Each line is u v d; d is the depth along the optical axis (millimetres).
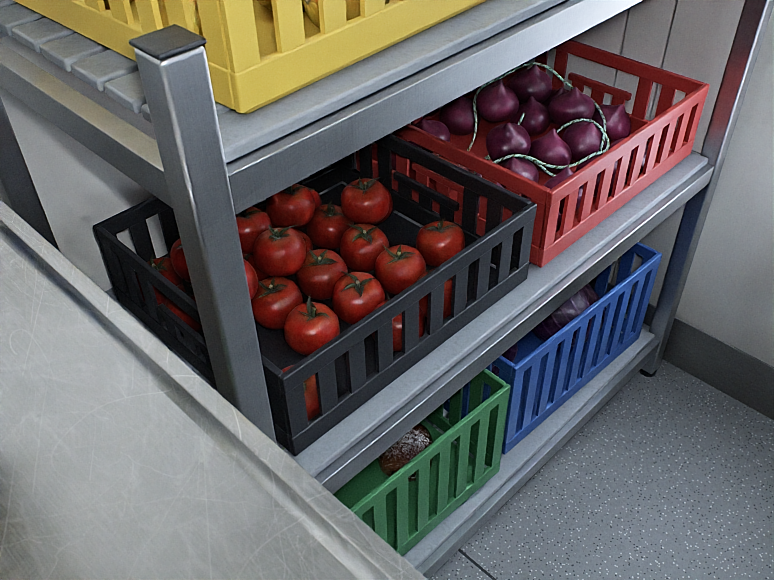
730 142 1280
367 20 582
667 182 1189
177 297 823
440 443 1049
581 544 1300
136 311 959
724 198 1338
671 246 1467
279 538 385
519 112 1254
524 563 1276
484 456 1186
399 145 1052
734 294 1418
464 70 648
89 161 949
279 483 403
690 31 1238
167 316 880
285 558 377
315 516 387
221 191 513
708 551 1285
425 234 1006
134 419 446
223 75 522
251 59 518
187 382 447
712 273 1430
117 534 389
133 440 434
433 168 1024
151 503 403
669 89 1197
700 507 1348
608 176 1044
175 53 439
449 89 645
